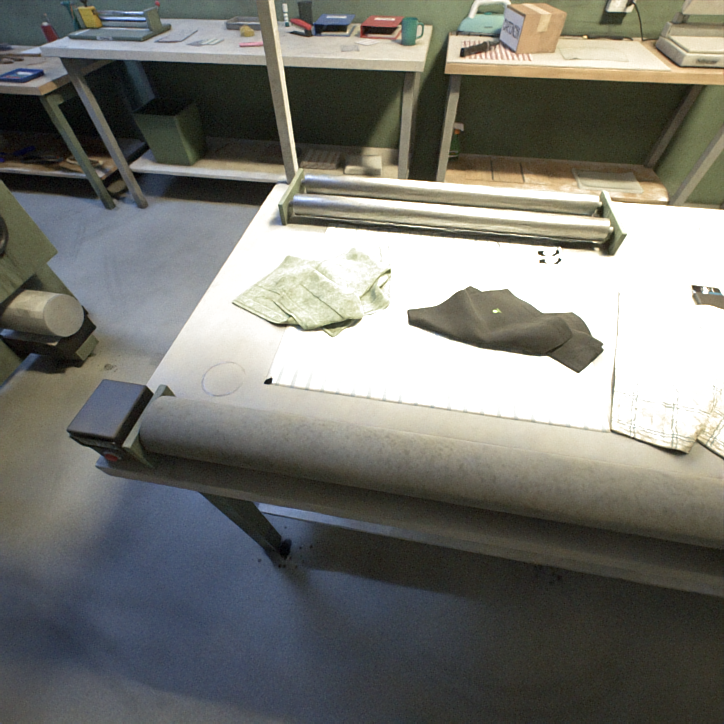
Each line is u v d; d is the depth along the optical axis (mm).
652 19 1912
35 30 2430
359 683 1021
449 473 424
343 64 1693
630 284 754
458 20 2042
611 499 405
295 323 683
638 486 408
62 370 1708
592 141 2386
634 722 969
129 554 1227
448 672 1034
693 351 632
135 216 2528
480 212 819
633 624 1098
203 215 2529
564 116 2306
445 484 425
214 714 985
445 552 1223
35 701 1004
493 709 987
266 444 449
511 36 1788
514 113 2338
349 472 439
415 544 1238
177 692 1013
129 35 1897
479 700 998
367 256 781
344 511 483
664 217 907
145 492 1354
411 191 905
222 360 639
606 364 627
